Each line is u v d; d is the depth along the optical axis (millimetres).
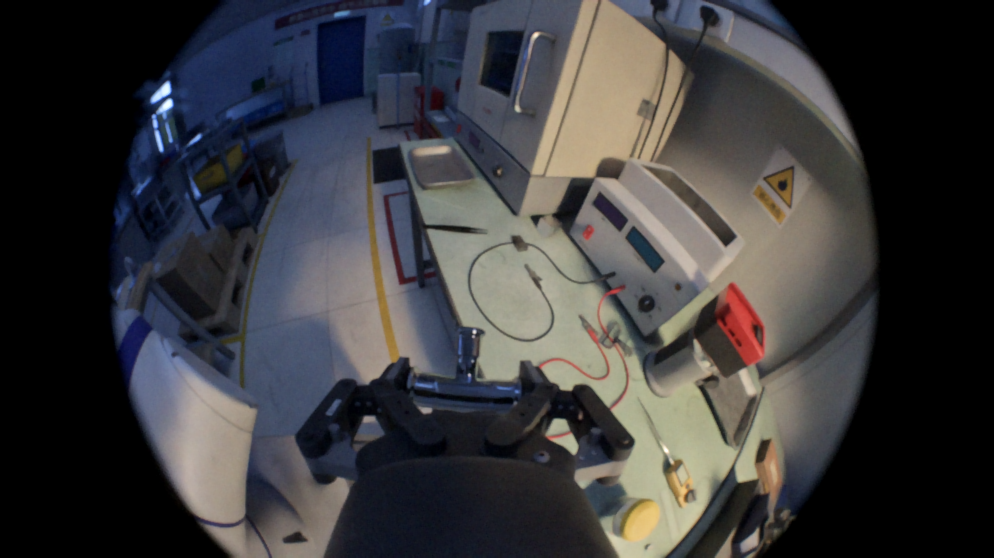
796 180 192
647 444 246
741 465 188
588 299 399
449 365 1033
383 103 2347
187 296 485
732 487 160
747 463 186
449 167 594
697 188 489
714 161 411
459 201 505
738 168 350
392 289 1220
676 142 499
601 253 413
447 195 512
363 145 2256
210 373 114
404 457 64
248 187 1194
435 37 905
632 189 372
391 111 2487
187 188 560
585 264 452
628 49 233
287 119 2949
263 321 899
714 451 224
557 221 470
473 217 478
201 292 569
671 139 510
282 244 1236
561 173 425
